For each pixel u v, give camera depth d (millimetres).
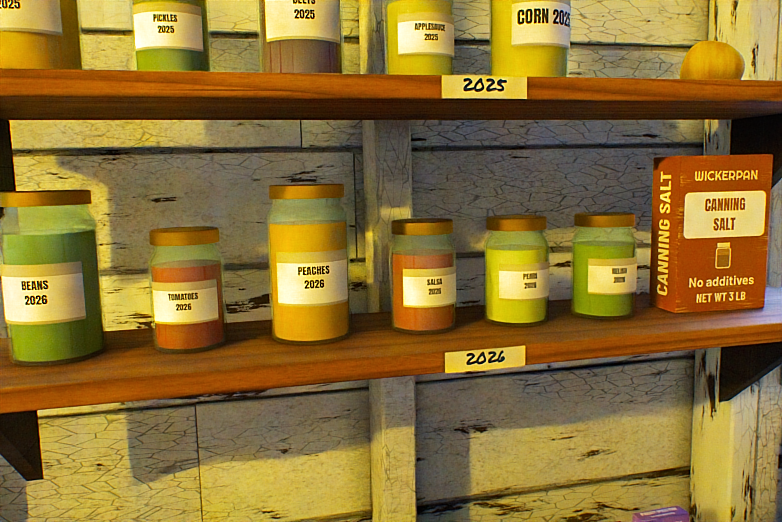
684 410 1130
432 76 631
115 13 851
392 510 919
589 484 1108
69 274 642
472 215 996
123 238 885
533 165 1010
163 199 890
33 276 628
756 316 796
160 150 895
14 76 548
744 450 1048
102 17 848
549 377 1062
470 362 673
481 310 867
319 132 929
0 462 885
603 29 1009
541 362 696
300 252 687
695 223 813
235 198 912
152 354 680
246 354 672
